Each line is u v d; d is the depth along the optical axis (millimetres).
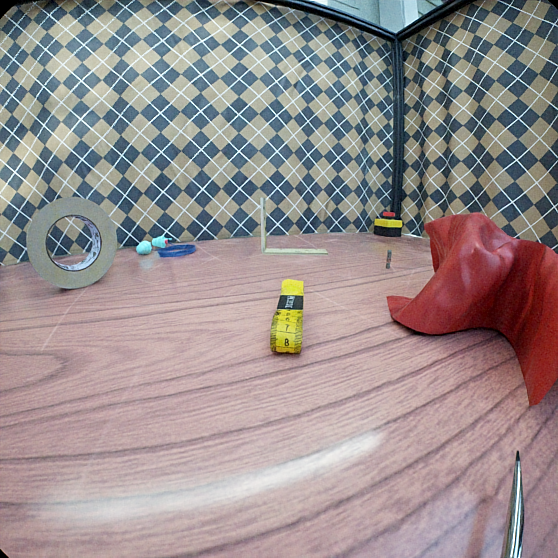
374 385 134
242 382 140
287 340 156
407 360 155
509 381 121
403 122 737
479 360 146
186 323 209
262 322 213
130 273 365
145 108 516
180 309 237
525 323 140
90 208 290
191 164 603
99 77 451
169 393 127
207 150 609
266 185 695
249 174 680
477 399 113
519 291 155
